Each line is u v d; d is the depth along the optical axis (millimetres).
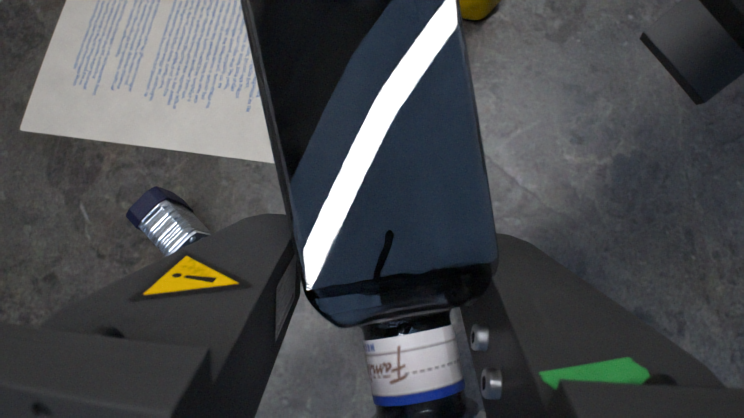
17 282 332
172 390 54
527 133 342
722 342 302
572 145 338
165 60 368
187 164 347
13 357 56
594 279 316
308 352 313
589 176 333
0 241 340
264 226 123
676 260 316
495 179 335
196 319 80
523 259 115
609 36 358
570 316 90
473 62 356
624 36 357
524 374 76
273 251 109
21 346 58
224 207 338
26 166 353
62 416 52
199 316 81
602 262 318
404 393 114
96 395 52
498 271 107
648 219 324
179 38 372
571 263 319
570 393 59
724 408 56
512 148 340
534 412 69
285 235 118
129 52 371
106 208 342
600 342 82
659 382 63
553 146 339
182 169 346
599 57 354
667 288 312
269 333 100
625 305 311
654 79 348
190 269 97
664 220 323
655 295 311
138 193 344
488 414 95
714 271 313
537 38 359
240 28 371
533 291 99
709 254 316
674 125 339
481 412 129
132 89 363
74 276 331
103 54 372
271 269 100
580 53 355
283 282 111
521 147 340
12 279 333
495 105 348
